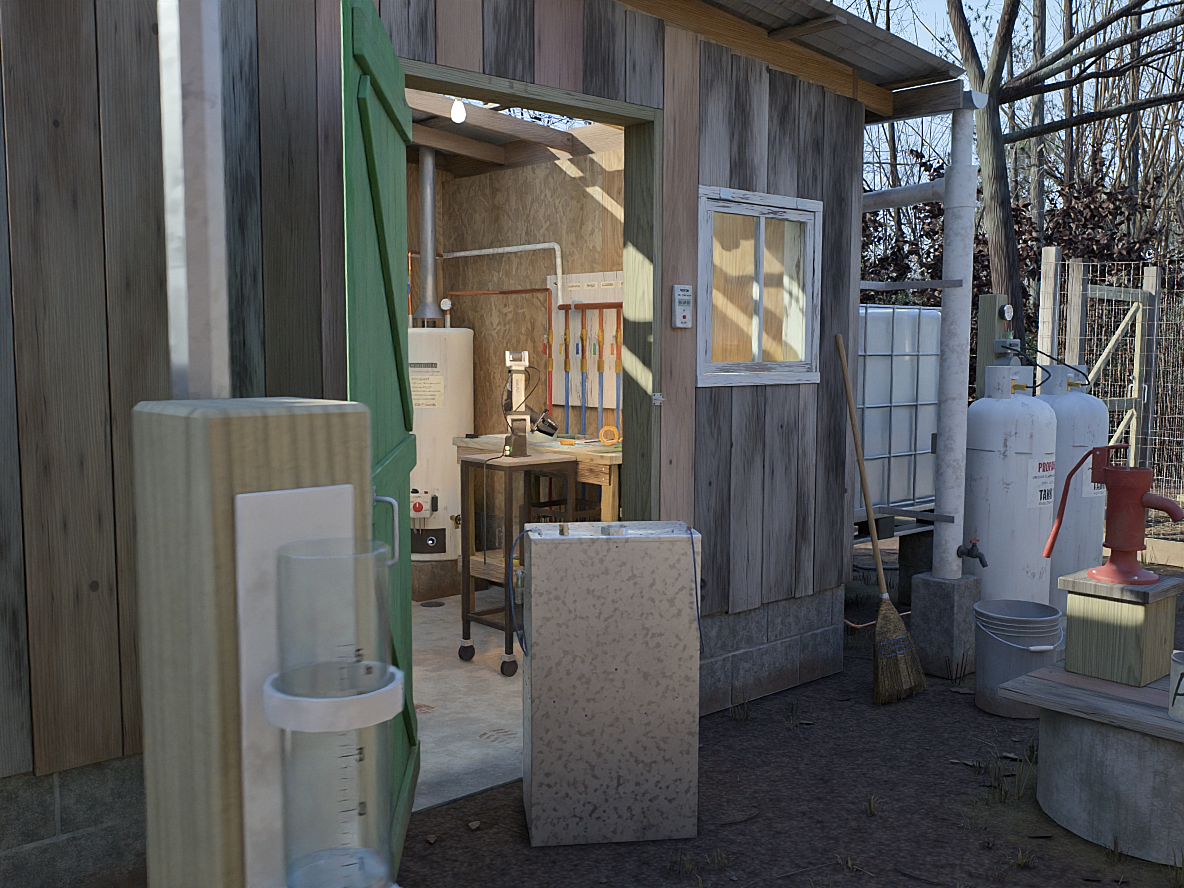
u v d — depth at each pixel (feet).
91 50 8.056
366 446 1.856
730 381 12.877
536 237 18.591
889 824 10.229
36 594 8.085
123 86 8.213
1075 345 24.650
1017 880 9.174
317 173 9.294
